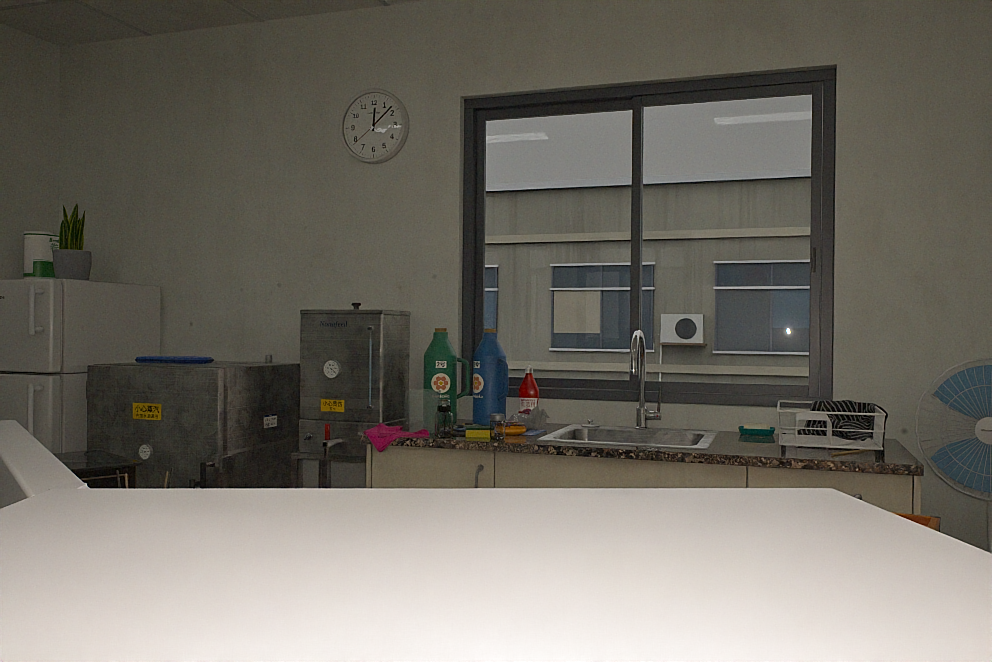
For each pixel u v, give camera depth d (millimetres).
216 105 3767
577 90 3283
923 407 2859
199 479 3092
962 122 2823
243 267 3721
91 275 3990
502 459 2724
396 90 3486
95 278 3982
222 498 449
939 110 2845
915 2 2868
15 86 3820
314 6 3519
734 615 270
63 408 3309
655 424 3146
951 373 2833
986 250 2800
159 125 3866
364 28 3533
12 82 3805
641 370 3080
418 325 3453
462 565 324
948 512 2835
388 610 271
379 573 313
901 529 393
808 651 240
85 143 4002
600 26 3214
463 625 258
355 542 358
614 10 3197
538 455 2686
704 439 2794
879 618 268
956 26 2829
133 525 385
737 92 3098
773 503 450
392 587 296
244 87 3720
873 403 2788
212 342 3773
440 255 3423
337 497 454
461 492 472
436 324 3428
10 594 284
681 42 3117
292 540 360
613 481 2609
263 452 3310
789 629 258
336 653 235
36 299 3269
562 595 289
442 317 3420
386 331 3218
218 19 3678
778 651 239
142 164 3896
